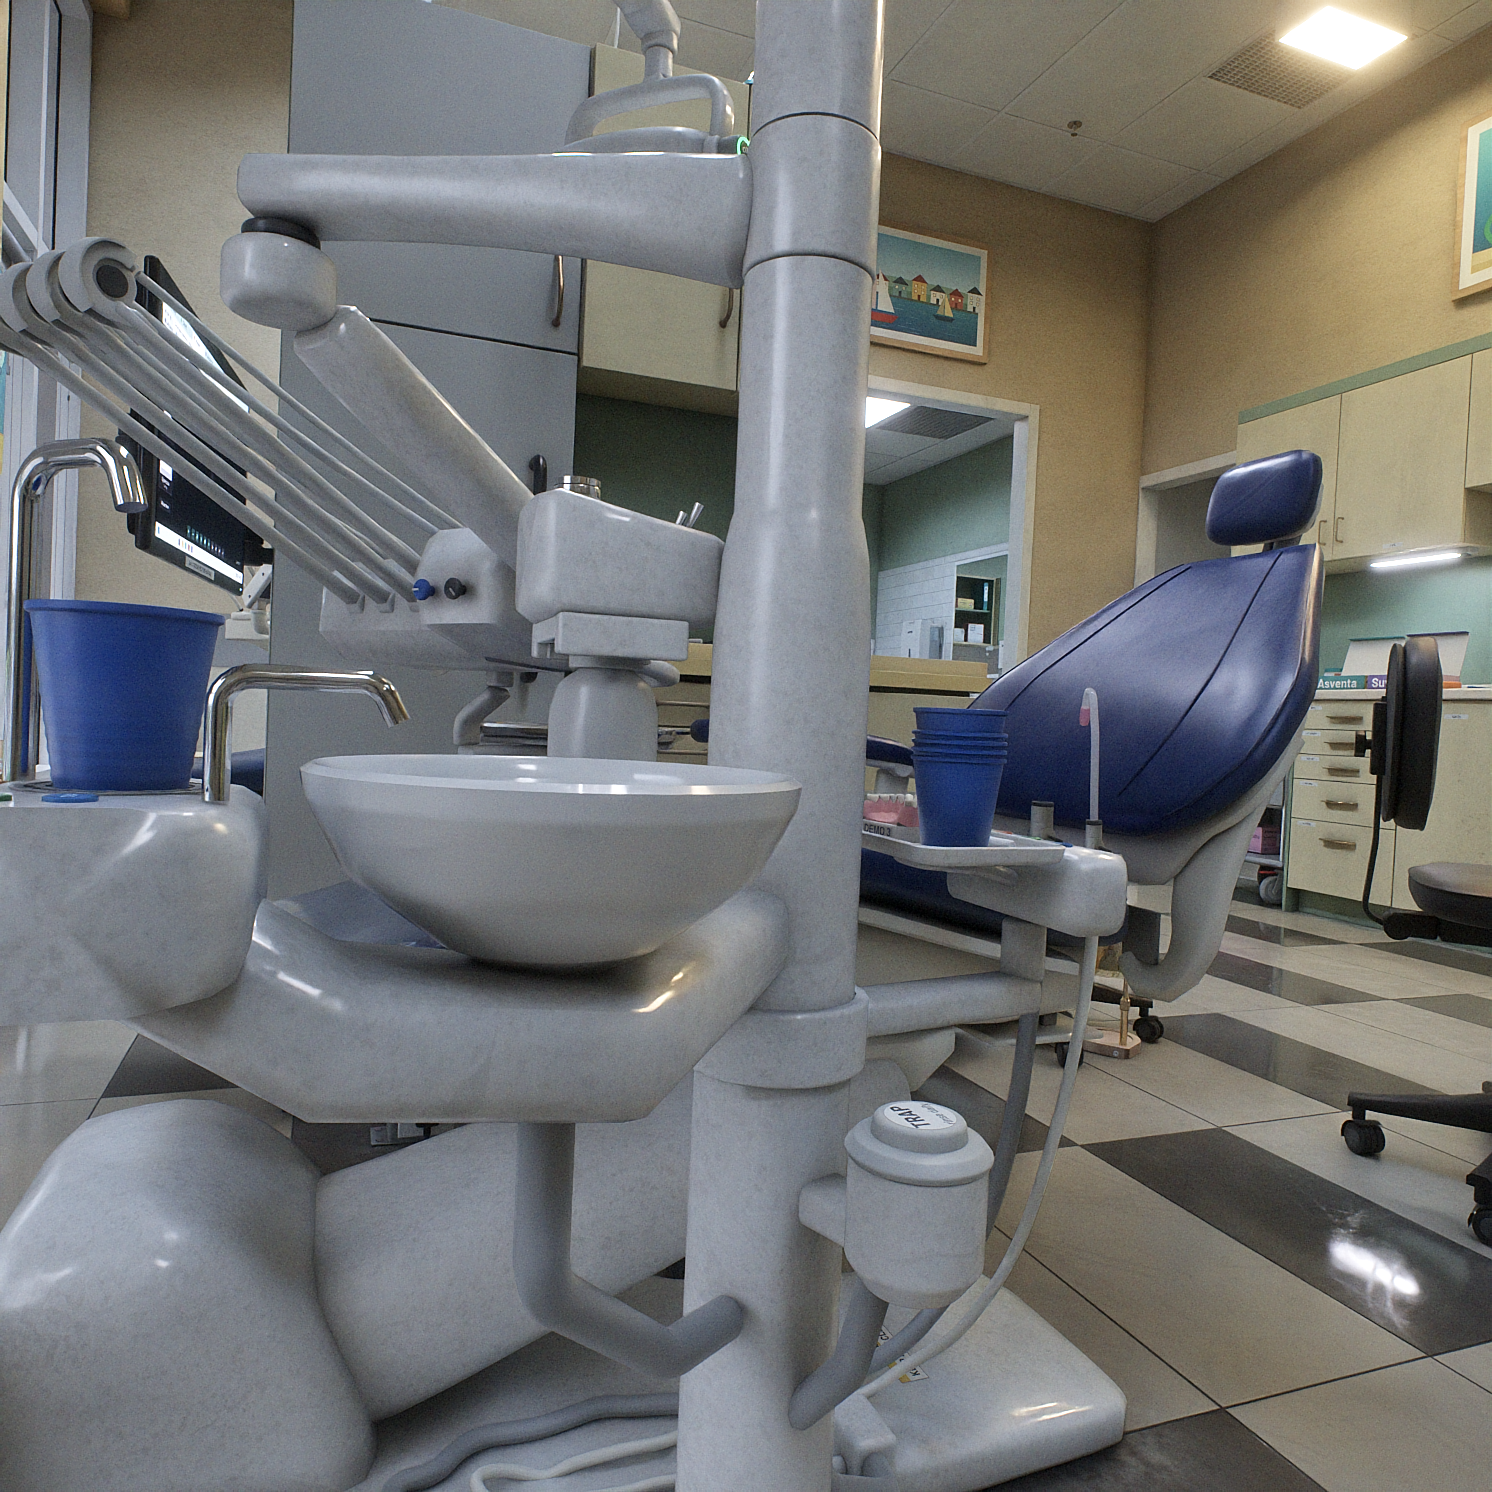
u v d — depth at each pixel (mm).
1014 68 4670
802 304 700
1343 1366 1172
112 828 355
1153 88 4769
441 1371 884
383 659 1293
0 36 2542
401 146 1705
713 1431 713
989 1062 2187
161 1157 883
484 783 403
